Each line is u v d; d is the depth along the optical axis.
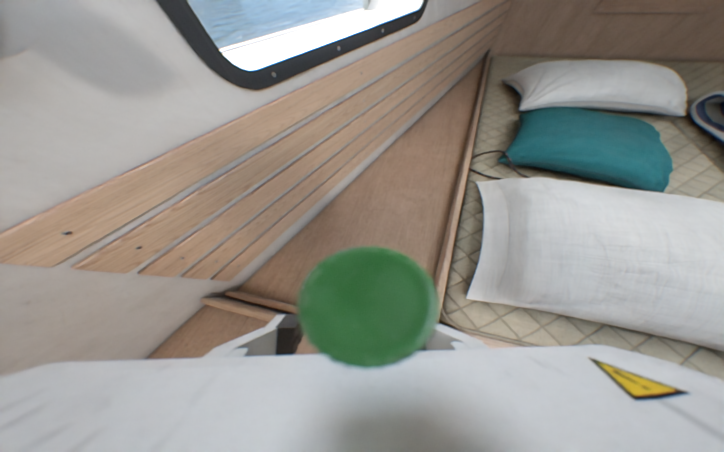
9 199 0.134
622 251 0.285
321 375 0.052
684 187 0.516
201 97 0.189
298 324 0.096
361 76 0.353
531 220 0.361
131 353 0.281
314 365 0.056
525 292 0.309
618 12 0.938
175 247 0.244
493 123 0.728
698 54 1.016
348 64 0.321
